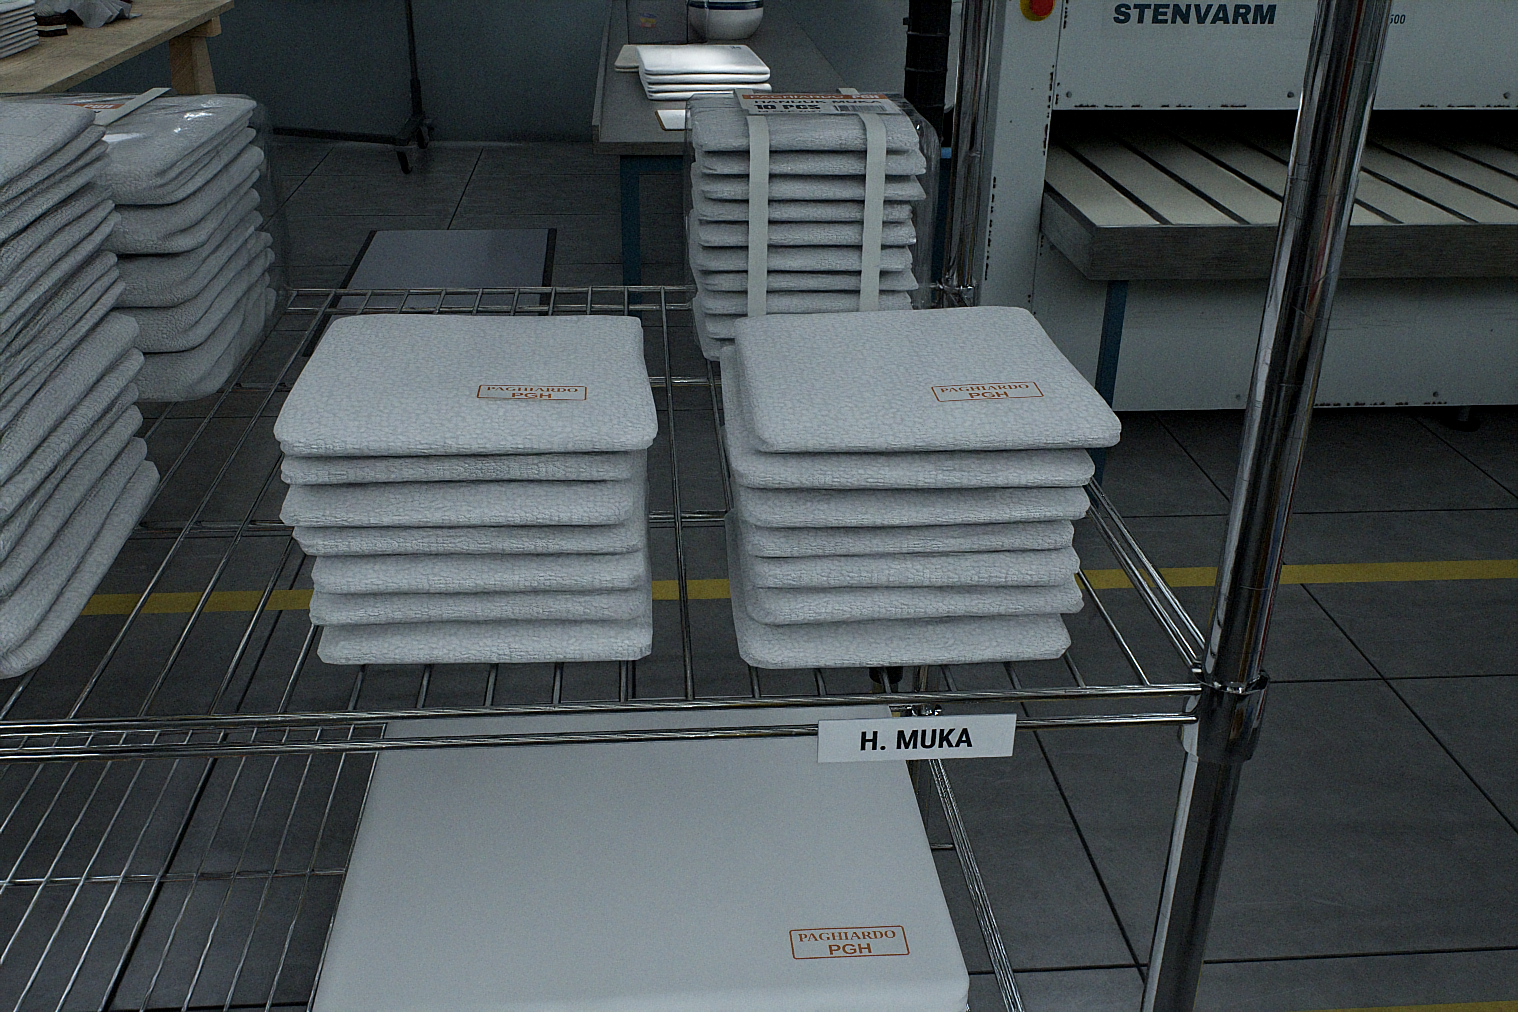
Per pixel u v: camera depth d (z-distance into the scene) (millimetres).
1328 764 2086
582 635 619
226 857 1868
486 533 597
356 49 5741
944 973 723
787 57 4030
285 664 2290
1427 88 2846
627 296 1097
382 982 710
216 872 1101
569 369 625
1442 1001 1668
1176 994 683
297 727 1270
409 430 564
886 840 815
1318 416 3311
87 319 684
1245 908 1807
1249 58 2794
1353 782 2047
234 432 3137
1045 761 2082
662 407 3304
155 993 1652
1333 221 520
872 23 4071
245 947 1022
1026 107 2802
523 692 2227
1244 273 2616
